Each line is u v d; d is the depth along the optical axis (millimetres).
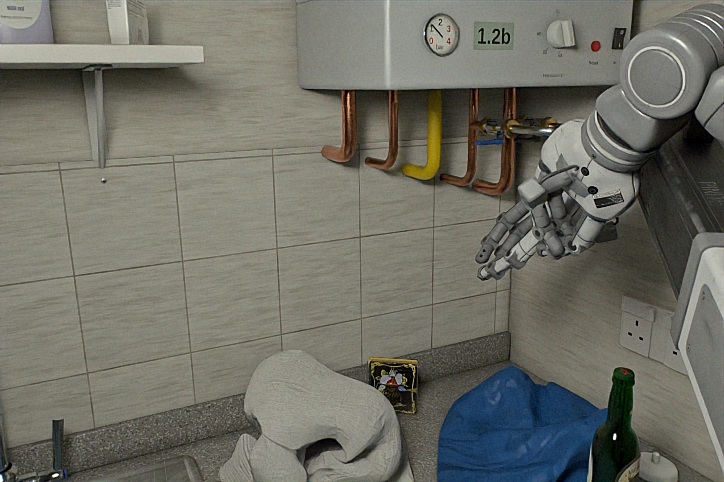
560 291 1123
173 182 900
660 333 931
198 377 983
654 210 515
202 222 931
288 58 942
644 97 428
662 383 948
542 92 1102
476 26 741
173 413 966
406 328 1145
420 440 987
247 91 926
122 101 852
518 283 1226
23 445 884
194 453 962
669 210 473
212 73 897
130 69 848
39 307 856
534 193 503
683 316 405
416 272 1128
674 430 939
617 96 454
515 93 1021
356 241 1057
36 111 809
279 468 768
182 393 977
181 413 972
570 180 524
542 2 777
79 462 917
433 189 1105
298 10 913
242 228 962
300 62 931
